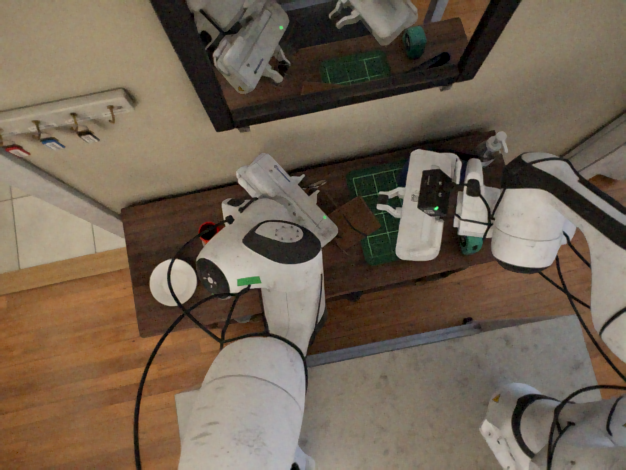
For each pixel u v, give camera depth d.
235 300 0.621
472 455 1.069
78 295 1.930
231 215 0.779
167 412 1.847
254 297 1.131
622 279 0.532
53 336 1.901
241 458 0.403
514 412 0.976
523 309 1.917
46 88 0.670
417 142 1.219
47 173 0.931
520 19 0.764
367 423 1.081
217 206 1.171
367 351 1.673
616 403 0.764
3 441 1.830
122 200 1.163
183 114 0.822
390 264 1.144
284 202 0.828
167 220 1.165
